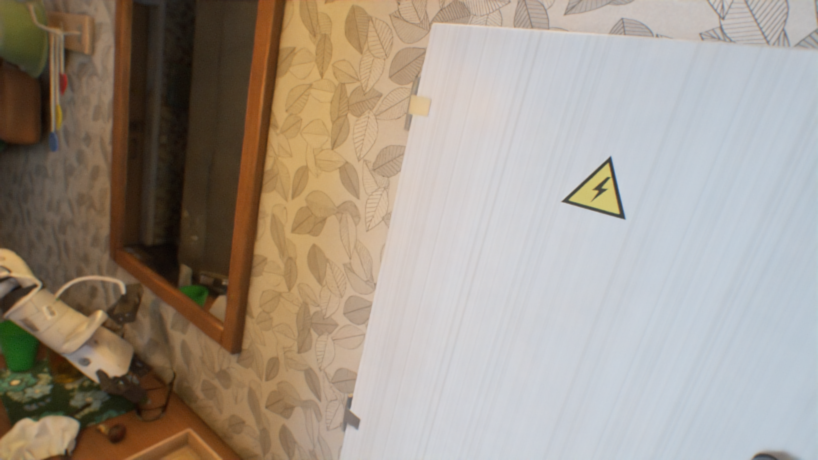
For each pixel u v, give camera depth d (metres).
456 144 0.380
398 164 0.575
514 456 0.379
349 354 0.666
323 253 0.676
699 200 0.282
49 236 1.410
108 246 1.147
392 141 0.576
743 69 0.262
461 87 0.371
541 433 0.362
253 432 0.842
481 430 0.396
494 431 0.388
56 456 0.787
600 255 0.321
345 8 0.599
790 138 0.253
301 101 0.668
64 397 0.919
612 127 0.307
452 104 0.378
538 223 0.345
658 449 0.312
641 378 0.313
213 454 0.813
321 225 0.672
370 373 0.469
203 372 0.929
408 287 0.427
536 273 0.350
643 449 0.318
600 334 0.327
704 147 0.278
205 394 0.934
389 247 0.435
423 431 0.435
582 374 0.338
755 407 0.277
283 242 0.729
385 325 0.449
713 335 0.285
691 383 0.296
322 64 0.635
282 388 0.773
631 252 0.308
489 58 0.354
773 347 0.268
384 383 0.458
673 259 0.294
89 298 1.264
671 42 0.282
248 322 0.812
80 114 1.162
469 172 0.375
